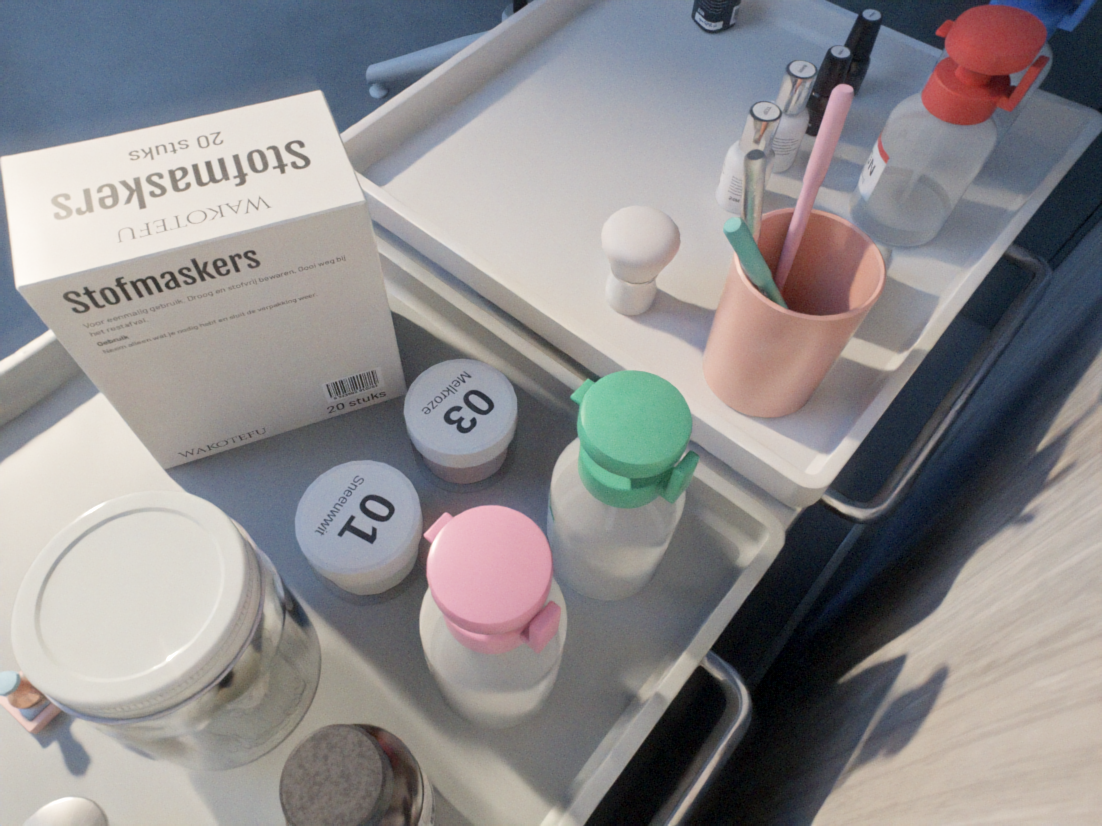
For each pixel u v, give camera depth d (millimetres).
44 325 1471
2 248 1562
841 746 425
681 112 598
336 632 396
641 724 352
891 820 287
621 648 393
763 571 389
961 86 453
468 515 286
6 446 446
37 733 372
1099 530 294
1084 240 1241
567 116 594
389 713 377
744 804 580
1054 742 218
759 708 903
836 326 385
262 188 342
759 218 367
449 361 425
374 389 450
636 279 468
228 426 429
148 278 330
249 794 359
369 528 375
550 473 442
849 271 424
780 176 564
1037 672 257
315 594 405
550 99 604
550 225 538
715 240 533
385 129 565
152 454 424
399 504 381
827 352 406
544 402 465
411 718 376
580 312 500
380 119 555
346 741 265
